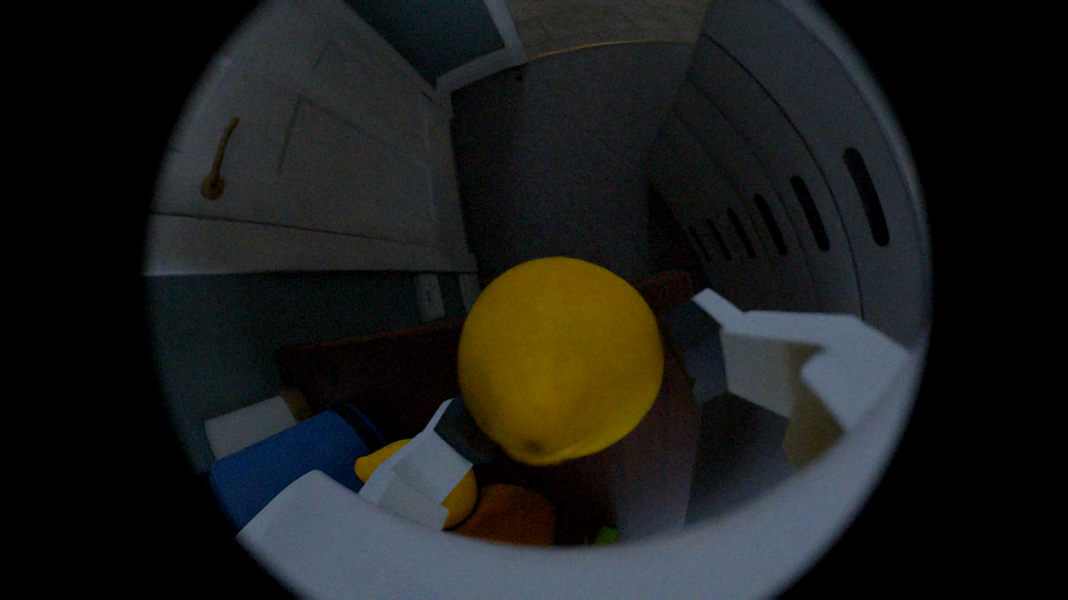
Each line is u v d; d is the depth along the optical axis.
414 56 0.711
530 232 1.001
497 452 0.110
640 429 0.094
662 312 0.091
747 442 0.766
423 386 0.119
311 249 0.314
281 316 0.238
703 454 0.835
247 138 0.137
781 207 0.294
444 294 0.801
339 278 0.391
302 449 0.071
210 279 0.103
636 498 0.093
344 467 0.087
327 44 0.242
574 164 0.948
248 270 0.173
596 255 0.945
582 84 0.916
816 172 0.165
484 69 0.968
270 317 0.214
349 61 0.356
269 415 0.110
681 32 0.735
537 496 0.102
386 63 0.526
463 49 0.787
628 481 0.095
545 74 0.953
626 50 0.842
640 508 0.093
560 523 0.104
